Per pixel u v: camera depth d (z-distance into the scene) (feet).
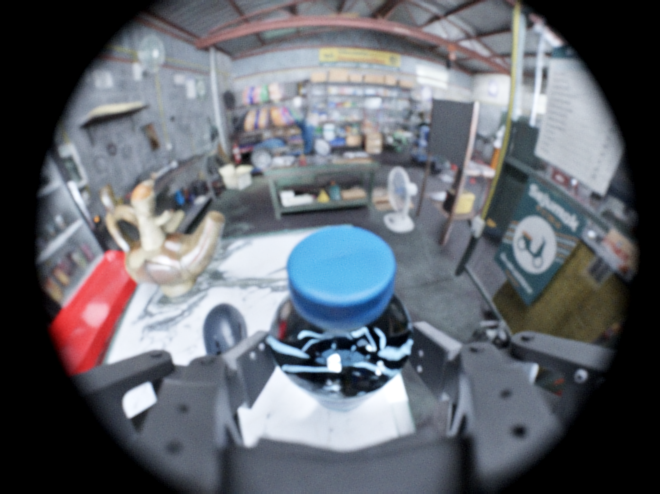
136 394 0.372
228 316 0.680
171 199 7.144
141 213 0.601
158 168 5.932
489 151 16.069
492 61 7.802
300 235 1.312
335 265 0.171
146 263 0.687
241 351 0.184
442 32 8.384
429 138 5.449
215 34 5.711
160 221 0.701
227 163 12.904
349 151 15.364
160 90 4.712
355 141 15.919
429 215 7.372
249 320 0.810
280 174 6.193
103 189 0.462
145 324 0.684
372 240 0.196
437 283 4.729
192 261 0.805
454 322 3.778
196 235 0.799
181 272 0.791
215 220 0.795
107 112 2.074
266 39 10.378
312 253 0.183
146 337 0.626
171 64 4.803
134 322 0.671
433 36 7.211
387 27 7.057
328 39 11.824
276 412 0.498
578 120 0.932
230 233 6.655
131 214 0.603
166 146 6.294
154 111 4.811
